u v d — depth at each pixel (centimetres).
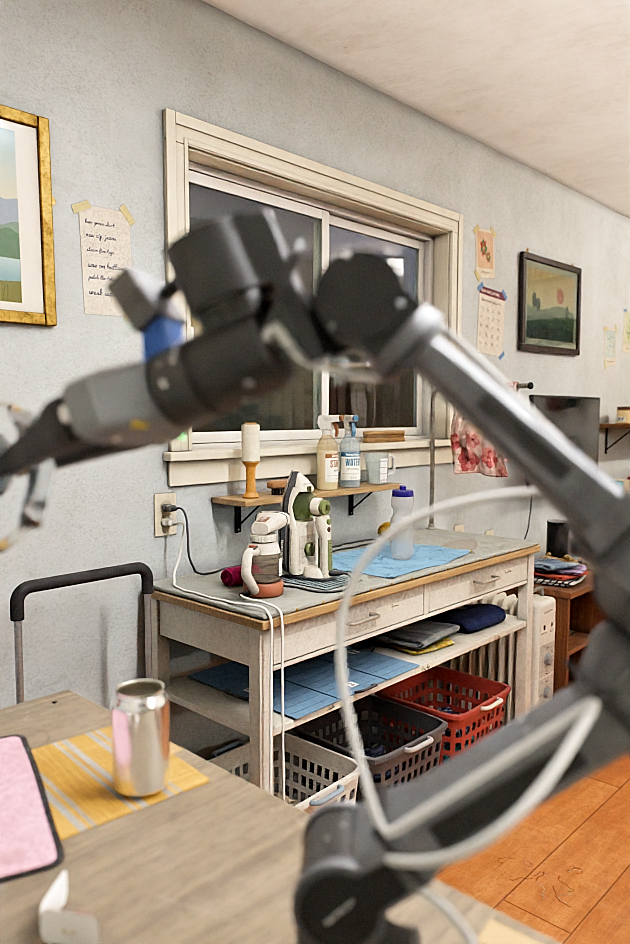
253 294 46.3
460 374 45.6
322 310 45.0
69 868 71.8
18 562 171.5
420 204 273.4
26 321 167.5
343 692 49.3
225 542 216.8
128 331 189.1
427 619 251.5
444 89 253.9
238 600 175.1
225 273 45.5
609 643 48.8
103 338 184.0
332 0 199.3
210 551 212.9
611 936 186.8
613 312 413.2
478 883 207.9
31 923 64.0
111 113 182.0
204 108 202.2
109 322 185.0
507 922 64.2
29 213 167.4
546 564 304.0
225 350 46.2
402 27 213.2
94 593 186.4
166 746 85.5
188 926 63.7
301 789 217.0
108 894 67.9
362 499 253.0
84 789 86.6
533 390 350.0
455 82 248.6
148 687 89.0
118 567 169.3
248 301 46.1
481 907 66.1
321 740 217.9
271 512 184.9
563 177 348.3
